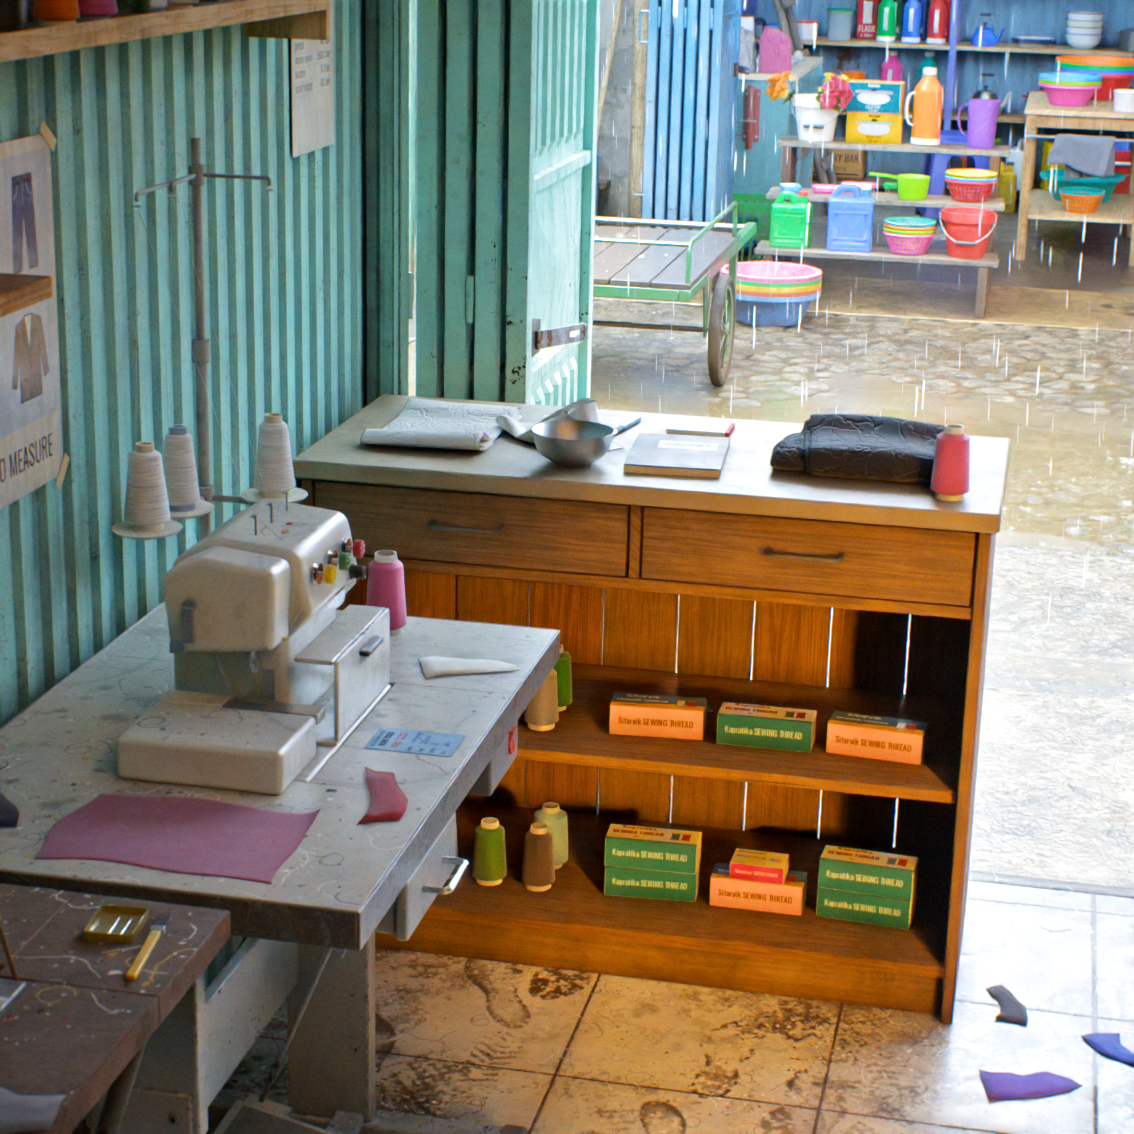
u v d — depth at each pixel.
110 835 2.392
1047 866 4.215
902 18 12.854
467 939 3.795
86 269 2.860
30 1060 1.940
